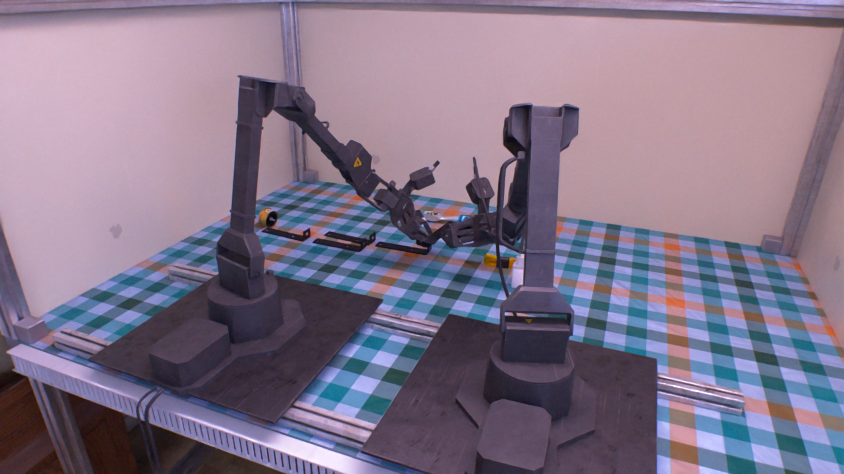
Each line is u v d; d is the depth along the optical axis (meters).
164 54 1.287
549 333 0.772
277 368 0.907
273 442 0.811
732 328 1.092
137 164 1.270
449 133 1.656
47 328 1.065
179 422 0.869
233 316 0.934
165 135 1.334
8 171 0.997
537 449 0.681
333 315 1.056
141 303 1.156
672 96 1.390
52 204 1.090
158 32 1.260
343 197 1.752
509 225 0.995
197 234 1.481
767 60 1.282
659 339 1.056
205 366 0.872
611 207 1.561
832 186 1.228
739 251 1.420
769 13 1.213
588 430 0.773
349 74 1.702
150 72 1.259
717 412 0.871
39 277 1.090
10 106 0.980
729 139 1.379
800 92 1.282
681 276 1.291
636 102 1.428
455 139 1.657
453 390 0.862
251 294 0.946
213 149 1.500
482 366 0.904
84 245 1.175
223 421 0.849
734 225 1.455
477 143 1.636
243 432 0.828
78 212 1.148
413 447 0.754
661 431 0.833
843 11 1.162
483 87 1.563
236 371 0.898
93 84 1.129
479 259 1.362
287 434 0.824
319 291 1.138
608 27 1.383
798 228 1.366
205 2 1.326
